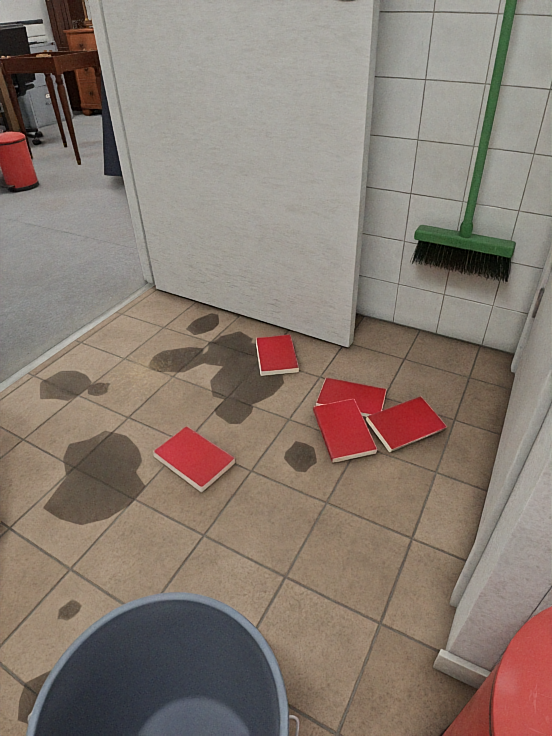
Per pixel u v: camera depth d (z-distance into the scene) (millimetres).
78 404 1368
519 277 1356
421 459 1177
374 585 928
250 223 1466
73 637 859
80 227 2434
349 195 1248
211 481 1131
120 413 1335
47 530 1041
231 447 1225
